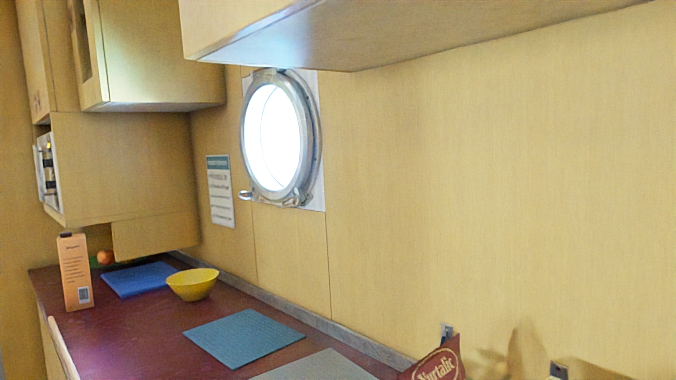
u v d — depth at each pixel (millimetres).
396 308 847
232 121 1301
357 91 859
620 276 533
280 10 435
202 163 1520
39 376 1831
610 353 553
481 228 677
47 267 1795
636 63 494
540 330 622
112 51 1101
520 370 654
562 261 586
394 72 778
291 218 1107
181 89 1219
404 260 814
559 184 576
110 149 1397
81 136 1343
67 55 1308
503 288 660
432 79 716
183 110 1476
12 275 1752
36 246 1798
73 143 1330
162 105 1273
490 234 666
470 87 663
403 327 838
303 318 1097
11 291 1753
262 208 1220
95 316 1222
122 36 1114
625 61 502
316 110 965
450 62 685
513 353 660
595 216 547
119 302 1325
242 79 1223
